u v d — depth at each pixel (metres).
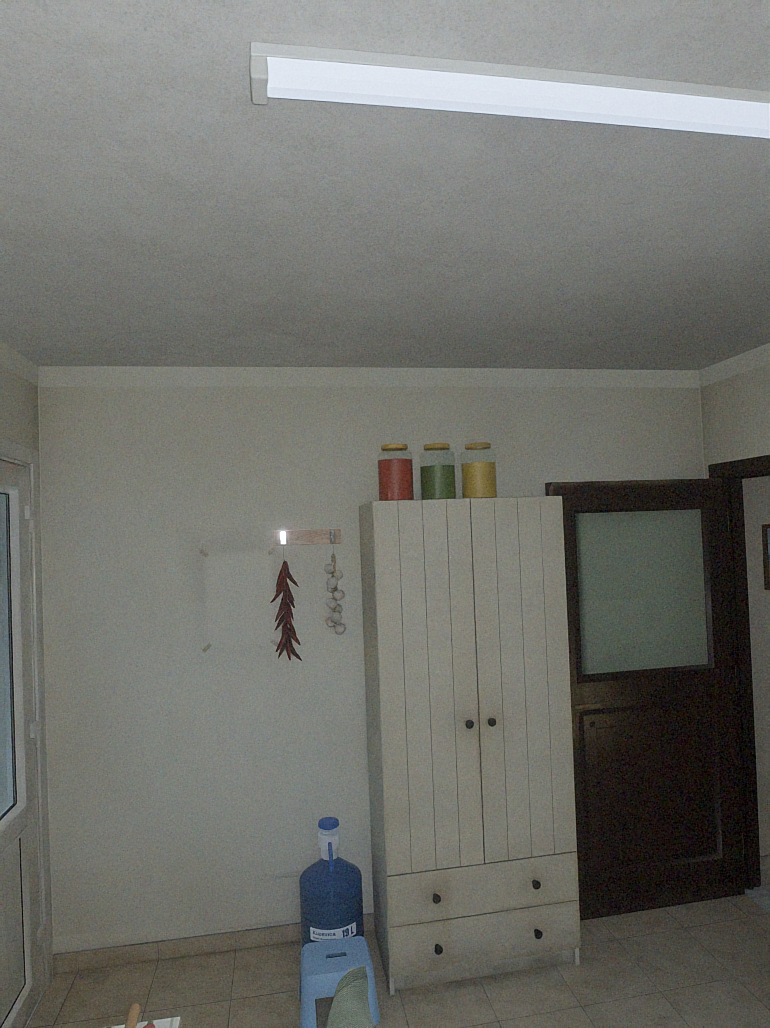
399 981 2.512
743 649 3.139
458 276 1.949
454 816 2.527
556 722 2.612
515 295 2.127
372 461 2.982
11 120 1.142
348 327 2.398
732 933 2.764
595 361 3.033
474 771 2.547
